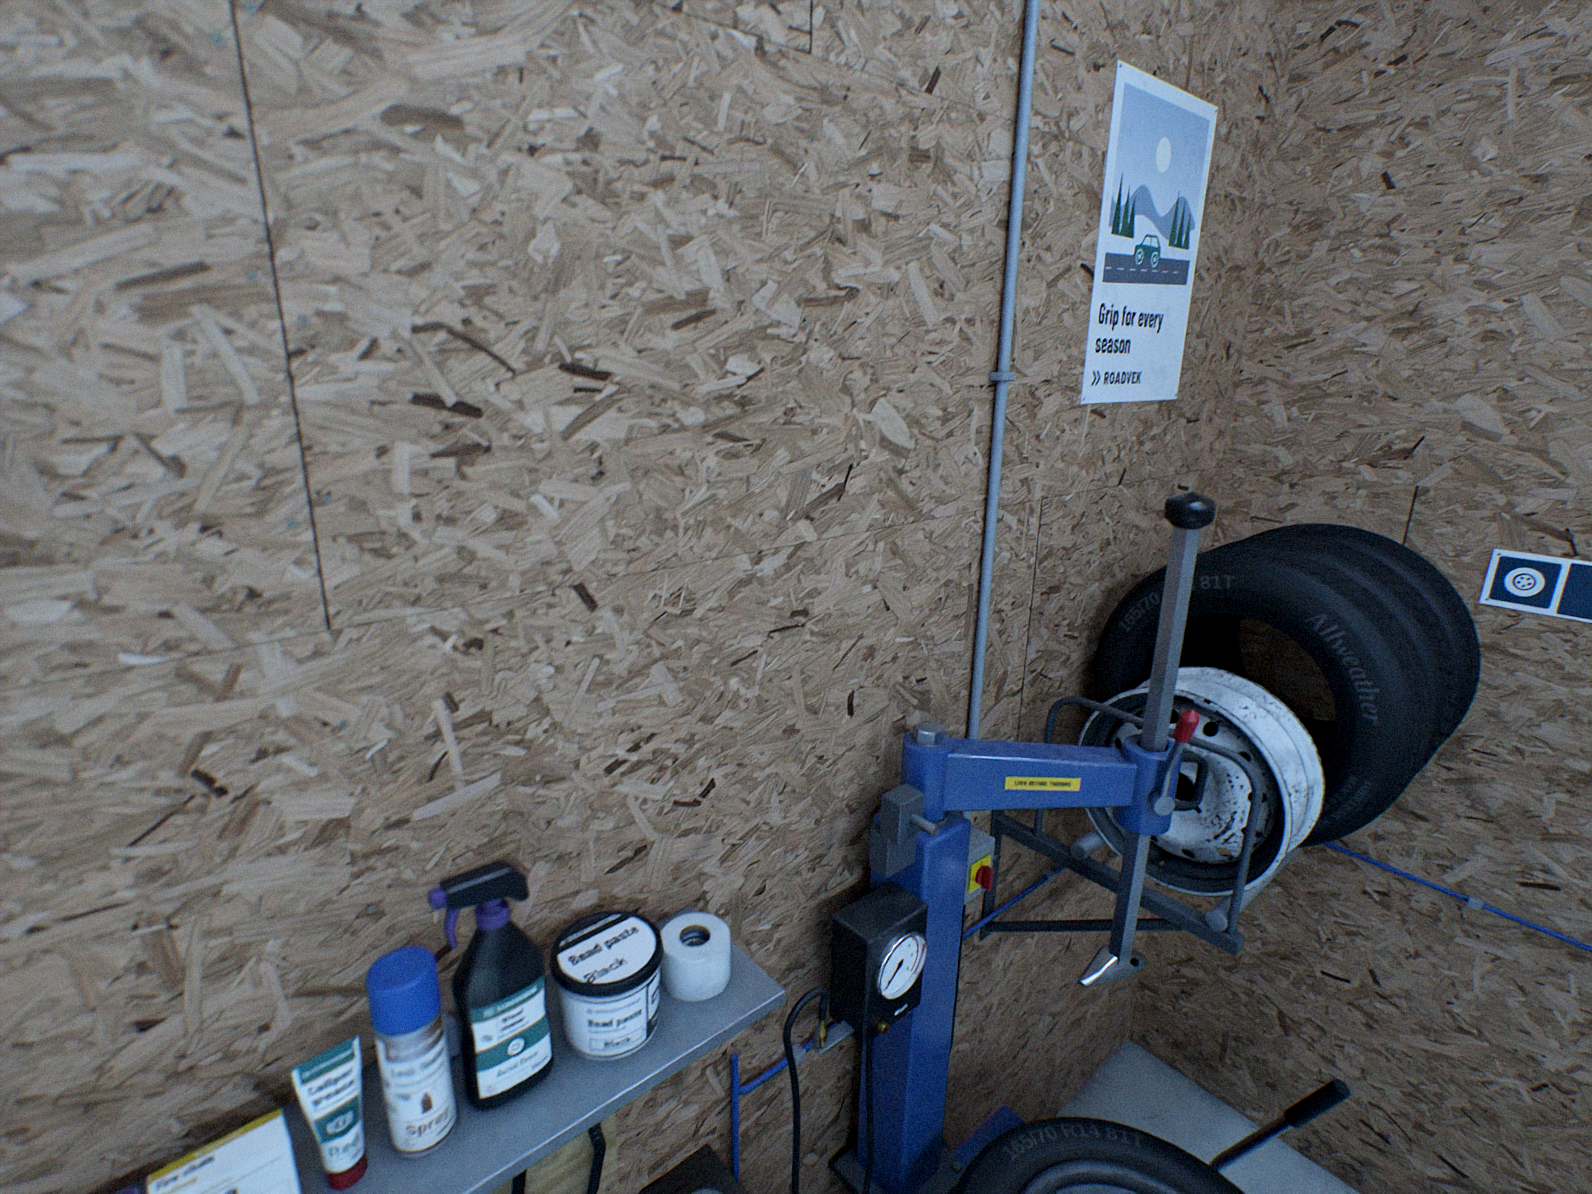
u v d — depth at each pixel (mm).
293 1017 841
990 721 1609
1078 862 1550
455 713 884
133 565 671
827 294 1094
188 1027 778
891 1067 1423
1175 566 1193
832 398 1142
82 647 662
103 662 673
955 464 1355
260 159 666
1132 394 1687
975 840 1600
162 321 649
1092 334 1538
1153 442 1800
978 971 1819
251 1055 822
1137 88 1456
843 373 1145
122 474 654
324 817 817
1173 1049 2487
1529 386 1613
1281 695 2071
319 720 793
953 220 1222
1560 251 1547
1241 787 1367
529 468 877
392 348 762
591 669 984
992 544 1433
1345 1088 1477
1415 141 1683
